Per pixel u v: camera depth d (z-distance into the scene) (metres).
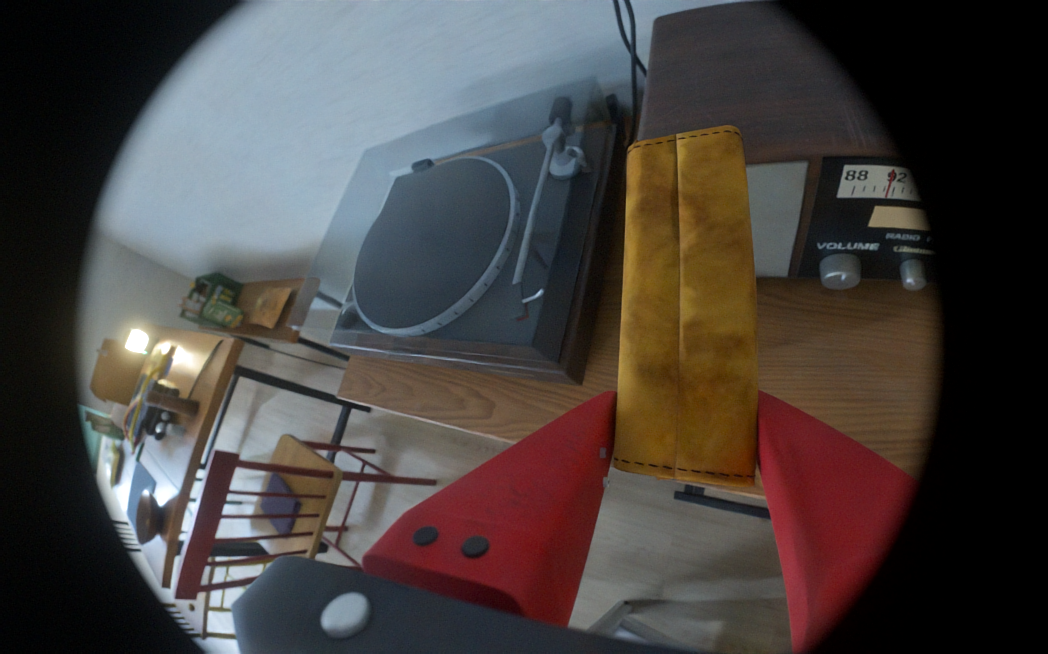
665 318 0.107
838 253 0.296
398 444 1.661
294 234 1.366
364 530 1.583
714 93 0.266
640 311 0.110
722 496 1.011
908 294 0.306
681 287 0.108
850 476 0.059
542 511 0.065
